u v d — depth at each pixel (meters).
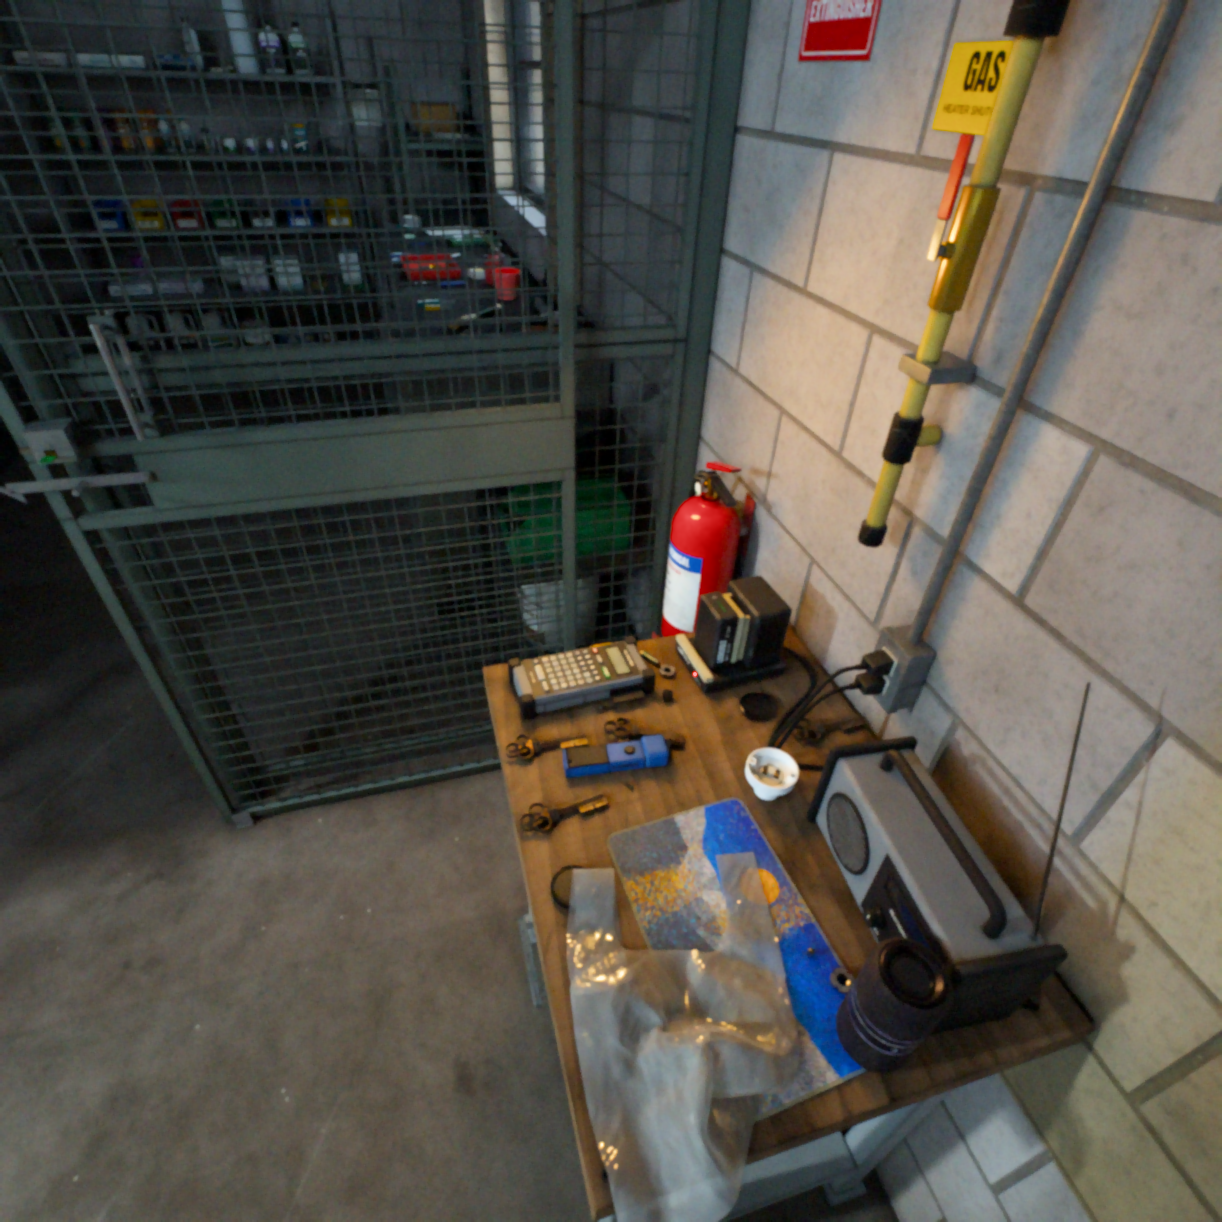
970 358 0.829
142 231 4.084
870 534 0.962
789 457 1.265
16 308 1.092
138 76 3.679
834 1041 0.759
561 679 1.137
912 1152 1.222
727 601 1.156
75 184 4.144
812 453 1.188
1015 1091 0.945
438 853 1.878
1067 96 0.662
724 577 1.459
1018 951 0.696
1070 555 0.735
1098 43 0.627
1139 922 0.724
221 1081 1.444
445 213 4.281
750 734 1.114
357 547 3.055
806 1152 1.225
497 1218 1.285
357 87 4.261
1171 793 0.667
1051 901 0.830
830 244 1.052
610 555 1.948
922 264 0.877
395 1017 1.552
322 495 1.413
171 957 1.640
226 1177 1.321
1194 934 0.667
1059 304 0.688
